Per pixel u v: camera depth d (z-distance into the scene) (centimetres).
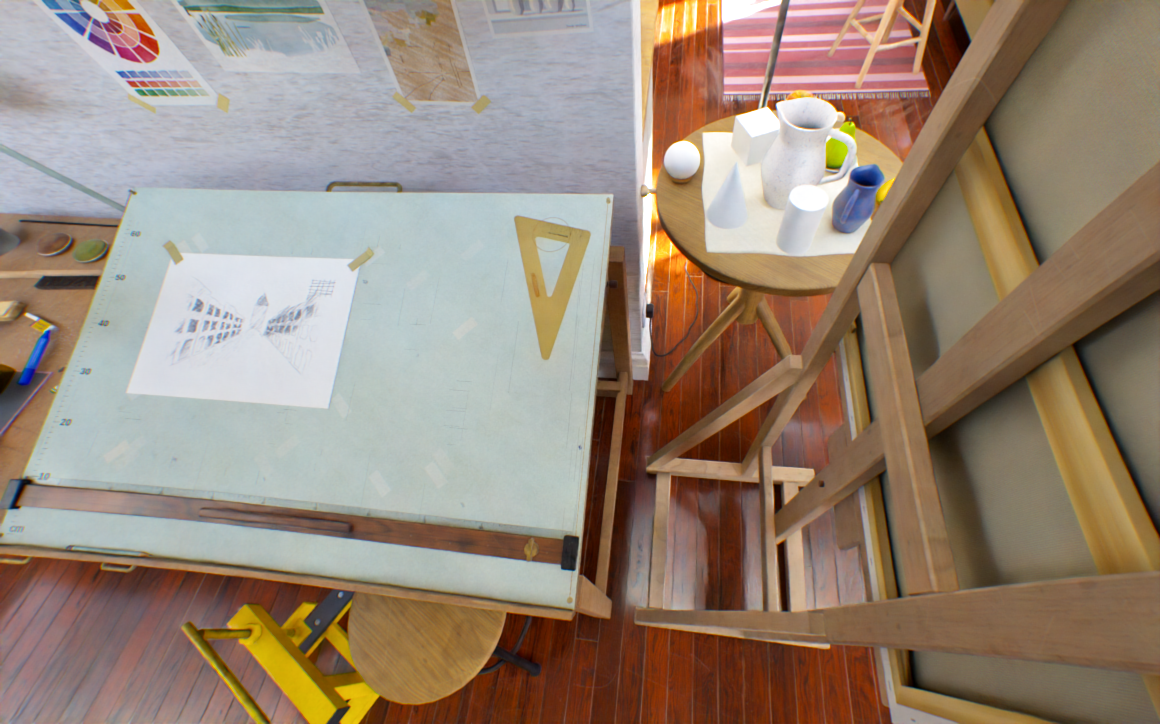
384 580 80.3
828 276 96.8
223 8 82.4
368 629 97.8
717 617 96.0
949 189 59.9
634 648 137.5
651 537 151.8
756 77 259.7
